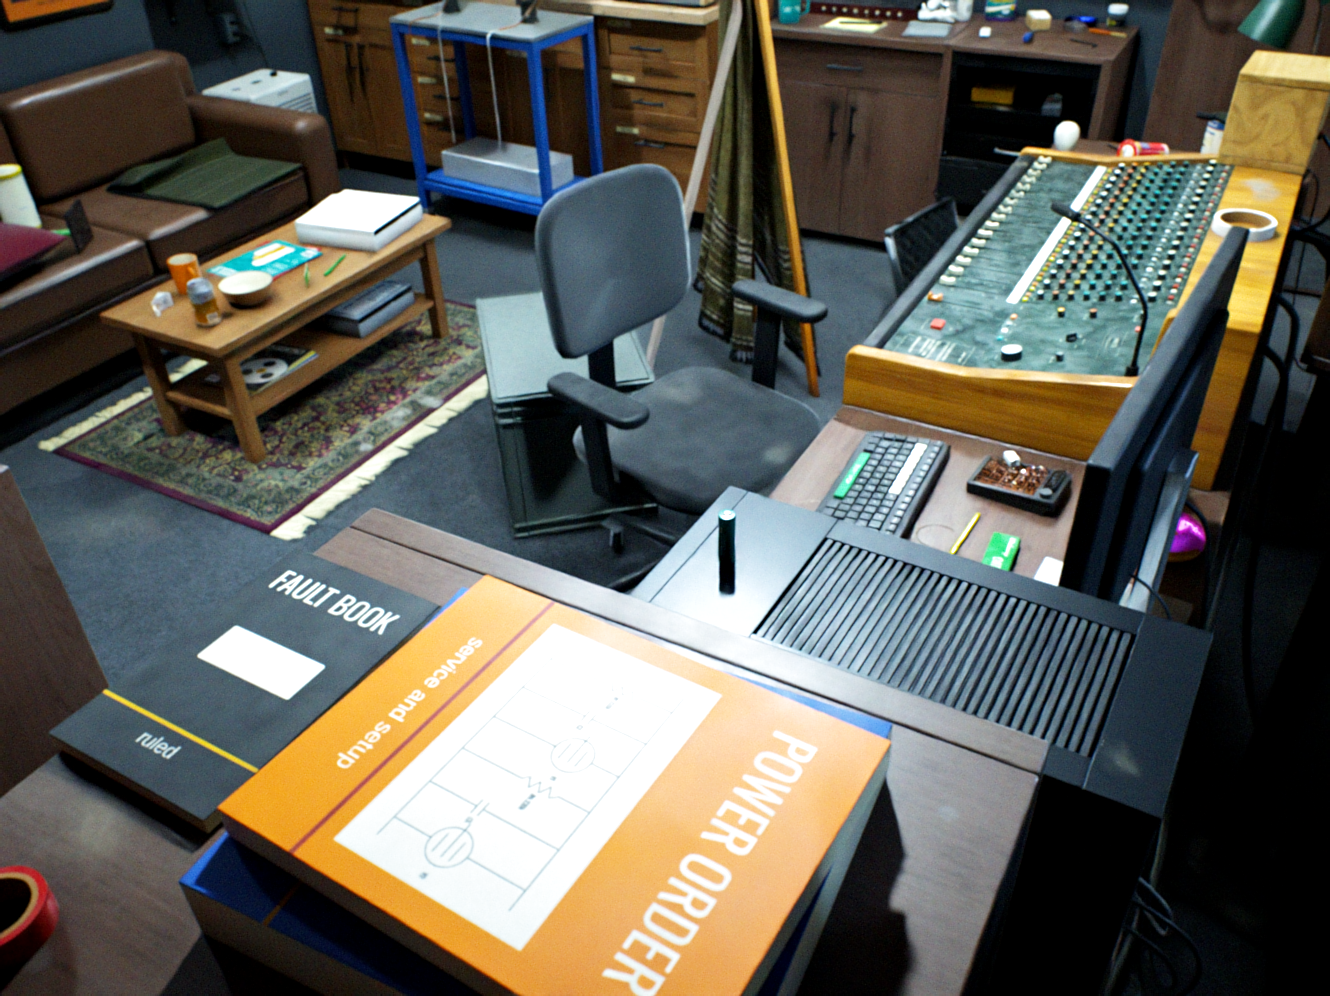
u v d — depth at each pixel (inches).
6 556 64.54
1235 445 71.11
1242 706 92.87
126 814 25.53
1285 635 99.58
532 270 169.27
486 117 185.89
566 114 178.14
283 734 26.73
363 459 127.33
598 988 18.89
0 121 139.79
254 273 125.59
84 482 125.77
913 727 26.91
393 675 25.17
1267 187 78.21
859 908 22.94
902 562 36.72
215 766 25.99
